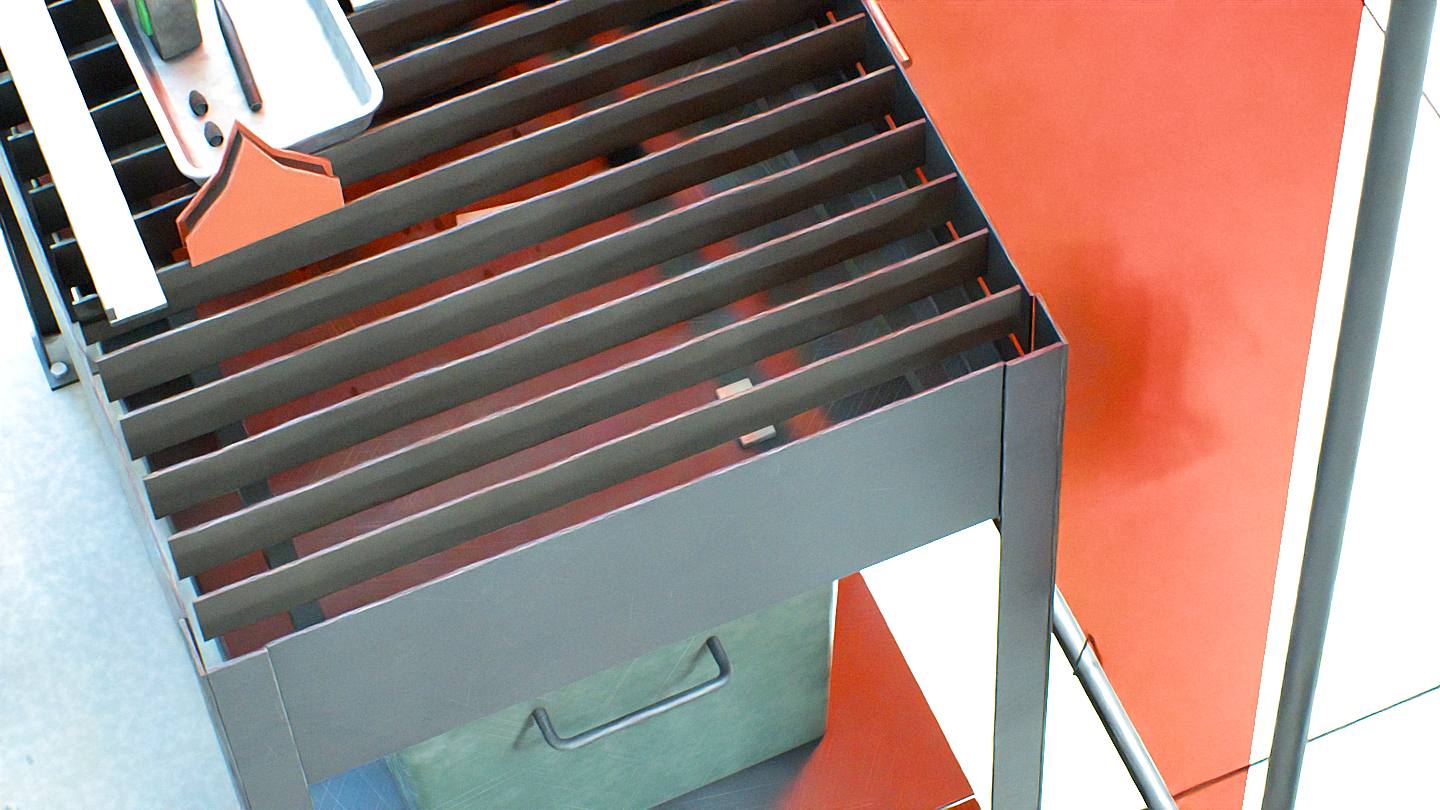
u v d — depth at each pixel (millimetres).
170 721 3342
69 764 3323
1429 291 3532
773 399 2509
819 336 2568
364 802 3086
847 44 2671
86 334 2580
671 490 2461
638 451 2493
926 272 2559
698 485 2468
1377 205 2078
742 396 2491
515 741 2869
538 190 2824
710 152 2618
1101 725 3304
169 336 2534
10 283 3603
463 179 2615
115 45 2671
